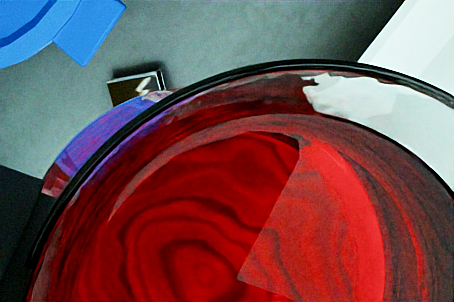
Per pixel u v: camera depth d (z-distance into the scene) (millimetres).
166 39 455
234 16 442
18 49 381
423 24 393
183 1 448
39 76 480
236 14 442
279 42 439
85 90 474
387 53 391
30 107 486
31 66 480
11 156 496
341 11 427
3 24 383
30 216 108
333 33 431
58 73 476
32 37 378
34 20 378
